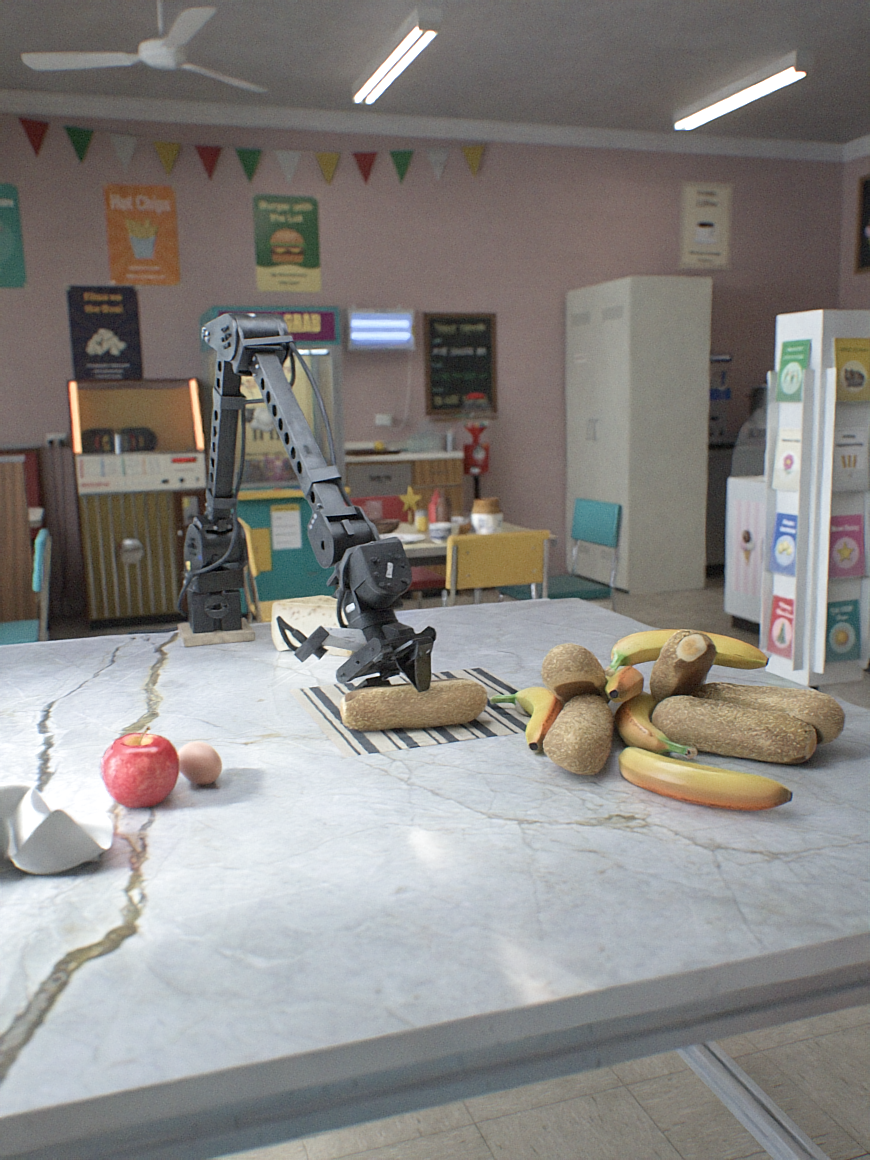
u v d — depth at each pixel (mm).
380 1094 685
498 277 7133
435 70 5781
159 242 6405
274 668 1597
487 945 769
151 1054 648
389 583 1238
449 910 823
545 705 1244
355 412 6964
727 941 766
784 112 6810
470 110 6590
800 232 7830
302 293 6730
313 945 775
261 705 1400
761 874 872
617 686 1189
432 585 4737
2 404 6269
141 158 6300
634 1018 733
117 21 4940
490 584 3562
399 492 6608
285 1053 646
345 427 6958
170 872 902
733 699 1208
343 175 6696
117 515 5999
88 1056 648
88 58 4336
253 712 1369
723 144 7457
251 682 1519
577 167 7190
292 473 6342
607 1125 1836
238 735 1275
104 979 735
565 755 1082
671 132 7256
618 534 4410
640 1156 1760
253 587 3914
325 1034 665
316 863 913
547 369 7354
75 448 5922
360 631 1280
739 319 7781
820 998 784
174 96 6147
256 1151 1793
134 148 6279
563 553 7620
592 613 1950
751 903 823
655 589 6830
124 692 1481
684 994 731
